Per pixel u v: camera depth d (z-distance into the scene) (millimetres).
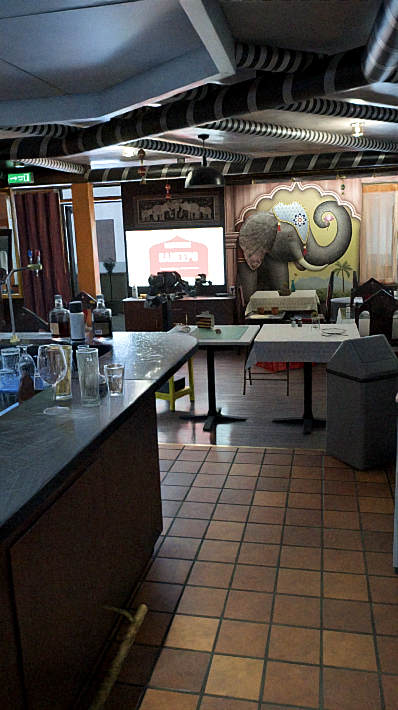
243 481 3688
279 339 4366
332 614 2391
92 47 2329
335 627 2313
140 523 2564
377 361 3719
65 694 1822
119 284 11613
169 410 5222
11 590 1501
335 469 3815
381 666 2098
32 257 6488
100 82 2867
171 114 3097
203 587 2611
